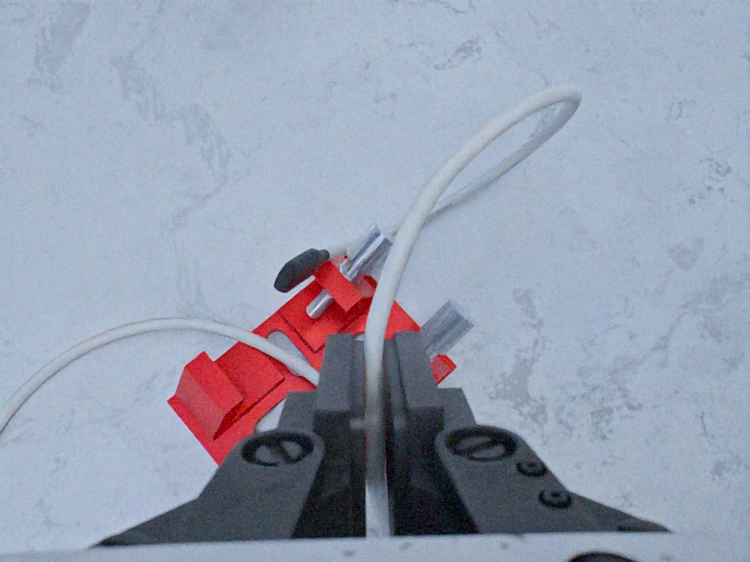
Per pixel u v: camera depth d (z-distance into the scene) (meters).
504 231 0.216
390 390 0.093
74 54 0.230
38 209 0.208
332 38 0.239
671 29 0.251
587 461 0.192
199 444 0.186
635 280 0.213
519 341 0.203
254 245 0.209
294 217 0.213
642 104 0.238
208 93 0.228
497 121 0.124
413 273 0.209
